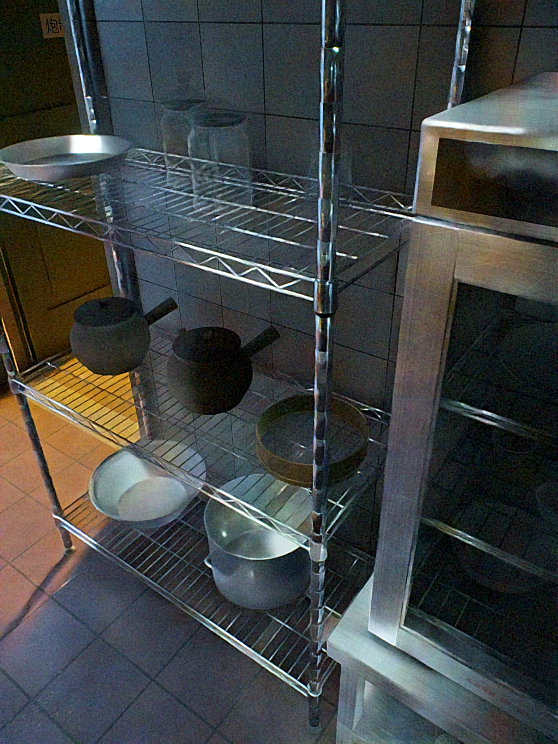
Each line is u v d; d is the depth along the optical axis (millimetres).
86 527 1826
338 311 1227
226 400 1220
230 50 1094
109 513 1527
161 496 1705
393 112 967
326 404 811
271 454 1072
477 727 844
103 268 2760
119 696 1386
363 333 1215
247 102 1124
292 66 1036
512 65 836
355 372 1277
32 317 2535
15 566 1707
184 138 1259
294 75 1041
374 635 967
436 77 903
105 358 1339
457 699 877
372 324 1191
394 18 900
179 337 1259
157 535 1794
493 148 501
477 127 503
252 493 1521
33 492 1959
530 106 567
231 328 1451
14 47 2131
